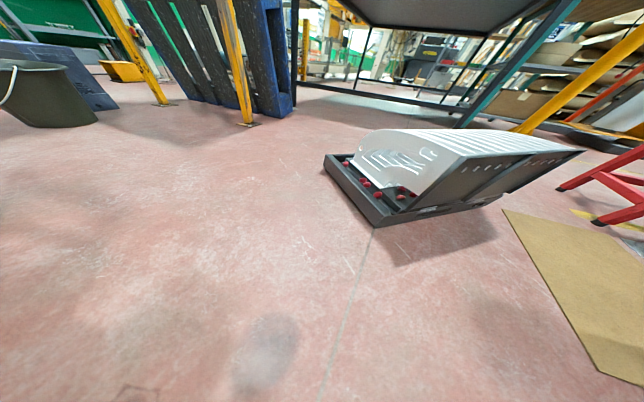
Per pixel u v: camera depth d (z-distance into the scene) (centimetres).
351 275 34.9
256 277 32.7
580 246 47.9
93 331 24.5
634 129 128.6
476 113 128.6
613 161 60.9
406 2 125.0
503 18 131.2
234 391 21.5
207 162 62.7
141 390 20.9
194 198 47.5
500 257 42.4
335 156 64.3
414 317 30.1
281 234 41.0
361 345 26.4
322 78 384.2
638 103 114.5
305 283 32.7
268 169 63.2
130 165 56.4
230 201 48.0
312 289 32.0
